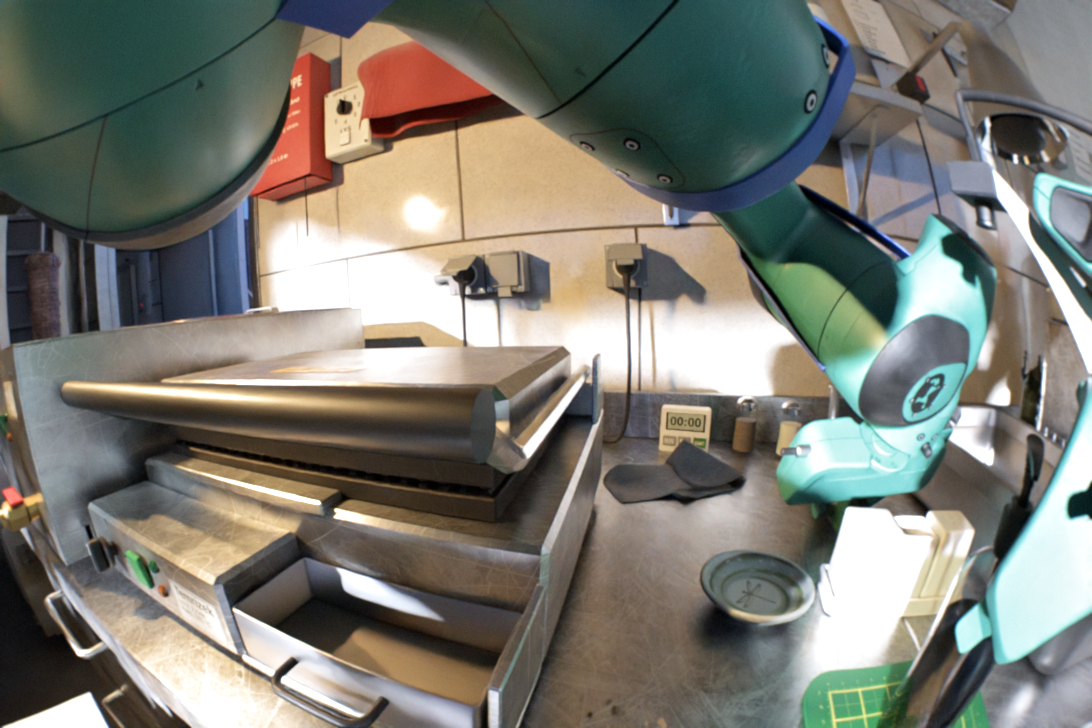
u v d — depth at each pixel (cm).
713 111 8.3
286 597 26.2
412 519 24.9
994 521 13.7
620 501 47.0
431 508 25.4
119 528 28.0
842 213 20.1
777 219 21.2
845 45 6.3
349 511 26.3
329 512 26.7
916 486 25.7
